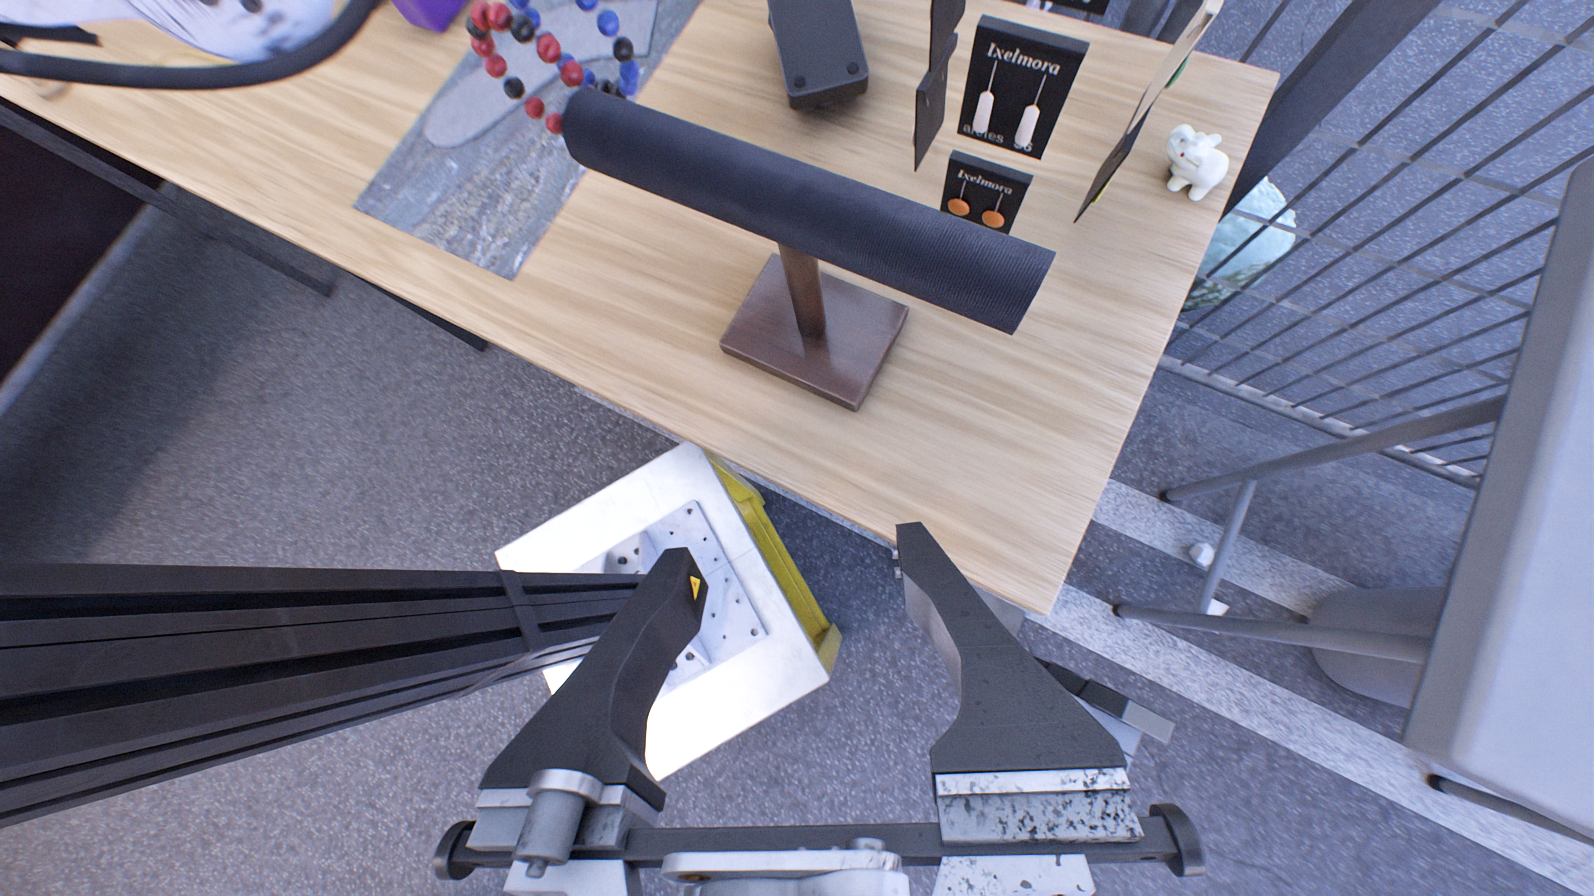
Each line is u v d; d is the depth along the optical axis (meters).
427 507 1.231
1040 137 0.266
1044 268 0.213
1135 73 0.419
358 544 1.230
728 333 0.389
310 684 0.197
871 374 0.369
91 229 1.460
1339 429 0.899
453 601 0.288
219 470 1.322
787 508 1.132
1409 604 0.799
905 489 0.364
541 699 1.099
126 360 1.441
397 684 0.235
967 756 0.115
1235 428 1.063
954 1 0.288
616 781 0.126
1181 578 1.012
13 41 1.226
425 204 0.472
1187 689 0.967
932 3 0.266
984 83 0.252
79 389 1.437
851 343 0.376
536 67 0.491
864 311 0.381
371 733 1.123
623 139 0.258
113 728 0.143
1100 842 0.105
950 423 0.371
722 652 0.612
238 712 0.171
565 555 0.672
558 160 0.465
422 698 0.293
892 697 1.022
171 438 1.362
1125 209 0.393
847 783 0.997
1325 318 0.719
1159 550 1.028
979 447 0.365
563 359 0.419
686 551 0.182
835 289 0.388
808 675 0.605
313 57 0.165
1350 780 0.906
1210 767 0.935
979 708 0.122
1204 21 0.227
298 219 0.486
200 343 1.424
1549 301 0.366
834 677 1.043
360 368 1.343
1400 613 0.801
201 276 1.479
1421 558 0.971
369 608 0.238
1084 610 1.018
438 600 0.278
